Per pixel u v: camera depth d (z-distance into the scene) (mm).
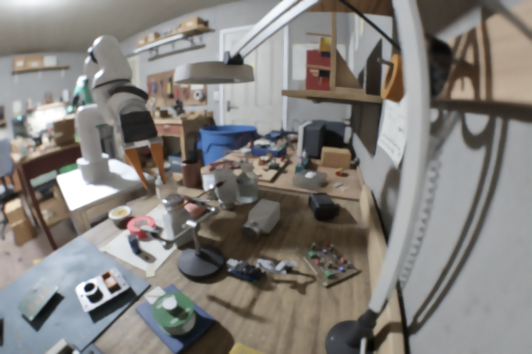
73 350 91
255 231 369
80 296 191
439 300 117
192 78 299
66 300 183
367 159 638
